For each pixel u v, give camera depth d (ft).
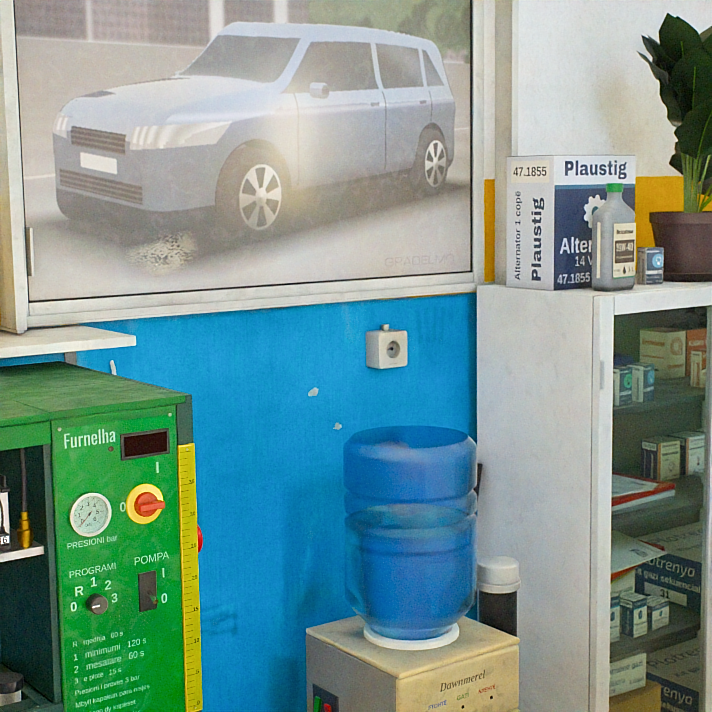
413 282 9.632
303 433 9.282
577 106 10.582
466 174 9.870
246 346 8.922
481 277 10.029
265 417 9.074
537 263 9.460
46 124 7.846
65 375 7.086
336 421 9.447
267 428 9.094
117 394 6.418
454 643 8.395
